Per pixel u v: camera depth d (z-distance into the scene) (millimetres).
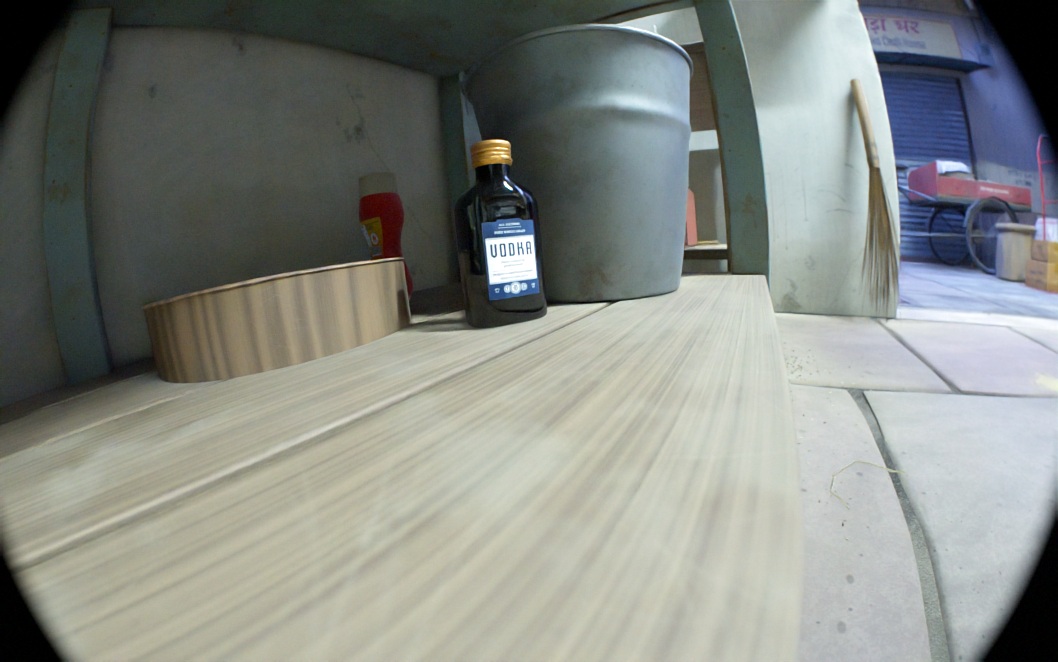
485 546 67
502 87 304
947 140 2130
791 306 1021
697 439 97
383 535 71
